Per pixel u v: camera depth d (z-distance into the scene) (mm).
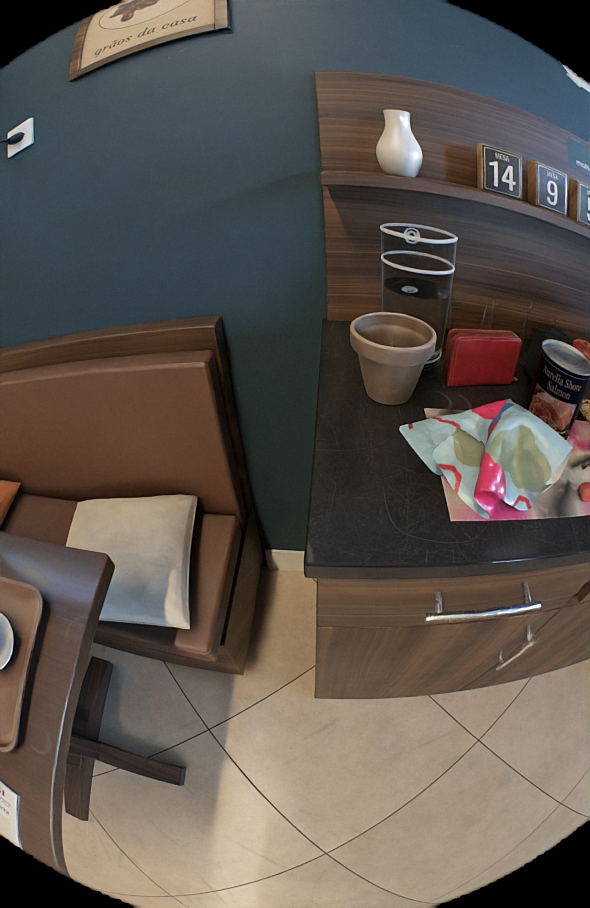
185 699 1018
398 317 513
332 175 408
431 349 451
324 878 475
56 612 486
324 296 707
